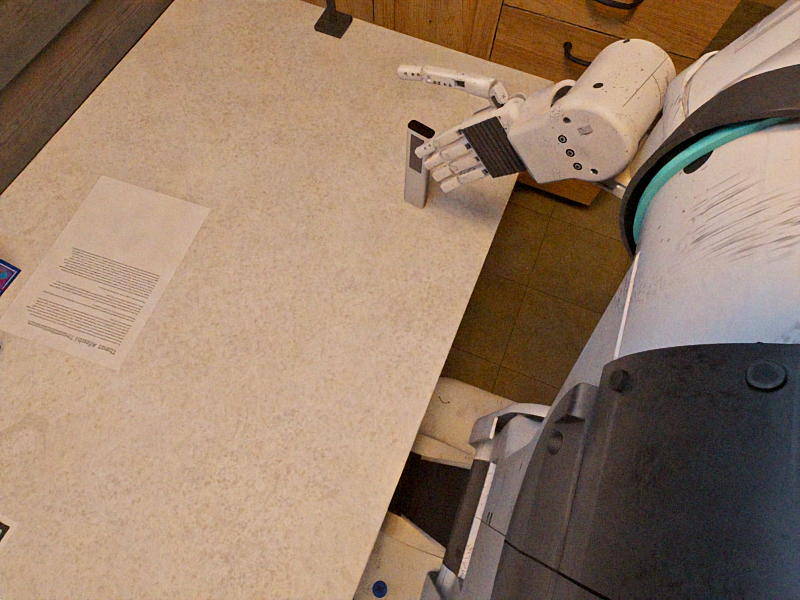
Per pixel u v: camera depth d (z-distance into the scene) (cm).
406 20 120.3
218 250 73.5
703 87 20.5
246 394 65.2
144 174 78.6
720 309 9.8
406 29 122.7
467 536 46.9
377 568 90.3
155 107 84.0
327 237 74.8
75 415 63.7
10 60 70.5
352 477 61.4
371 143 82.0
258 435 63.2
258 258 73.1
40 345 67.2
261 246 73.9
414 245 74.6
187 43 90.1
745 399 8.3
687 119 13.7
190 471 61.3
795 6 17.8
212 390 65.3
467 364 144.4
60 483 60.5
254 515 59.5
